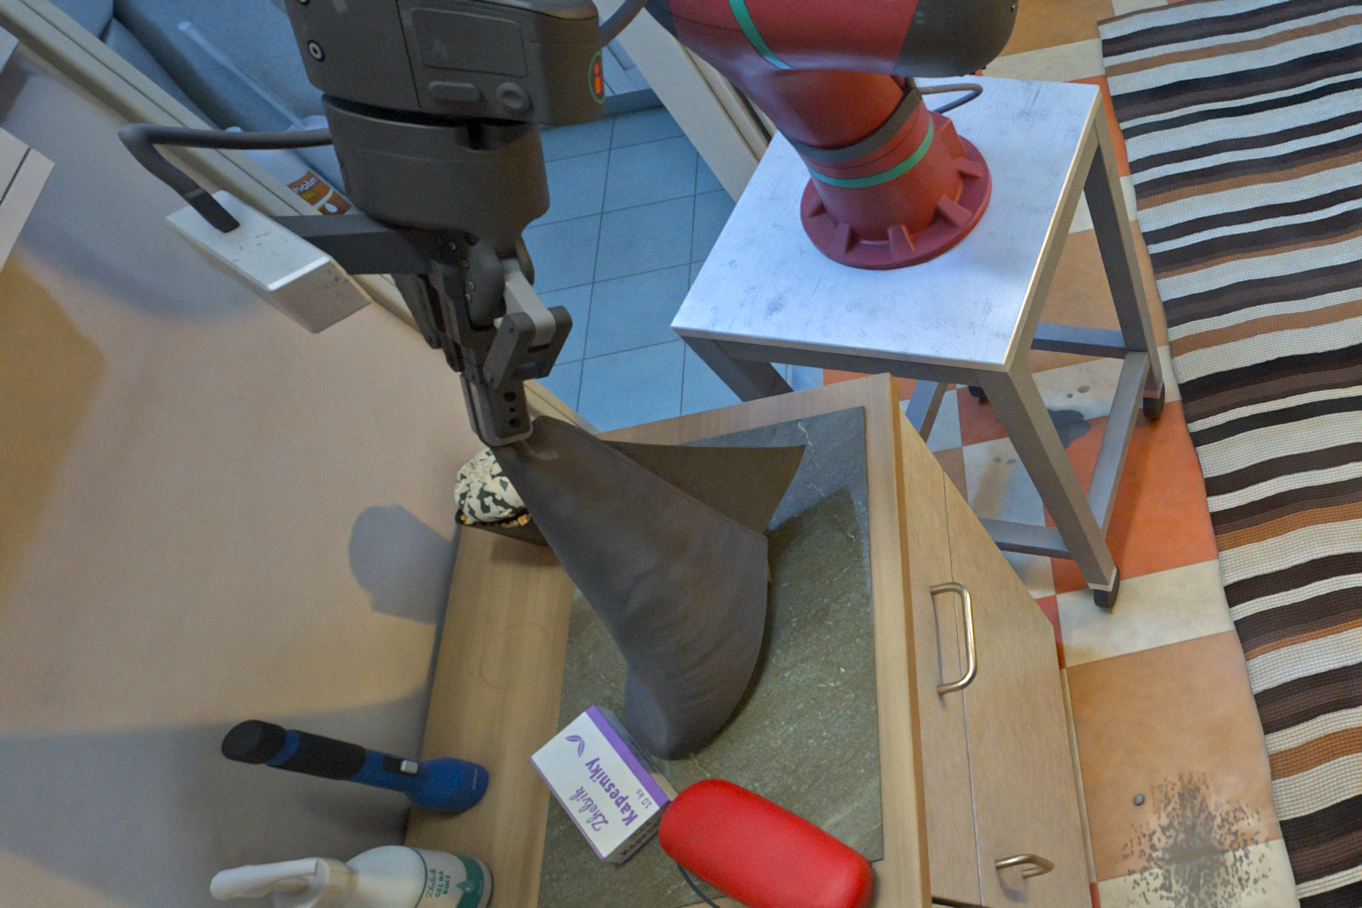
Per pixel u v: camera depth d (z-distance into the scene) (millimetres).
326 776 591
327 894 557
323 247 397
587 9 411
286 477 657
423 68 382
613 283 1913
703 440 821
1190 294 1815
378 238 413
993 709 979
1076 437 1688
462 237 428
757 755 691
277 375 667
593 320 1871
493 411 487
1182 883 1338
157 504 571
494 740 710
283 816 604
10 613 489
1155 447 1671
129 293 581
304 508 666
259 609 618
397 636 718
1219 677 1474
